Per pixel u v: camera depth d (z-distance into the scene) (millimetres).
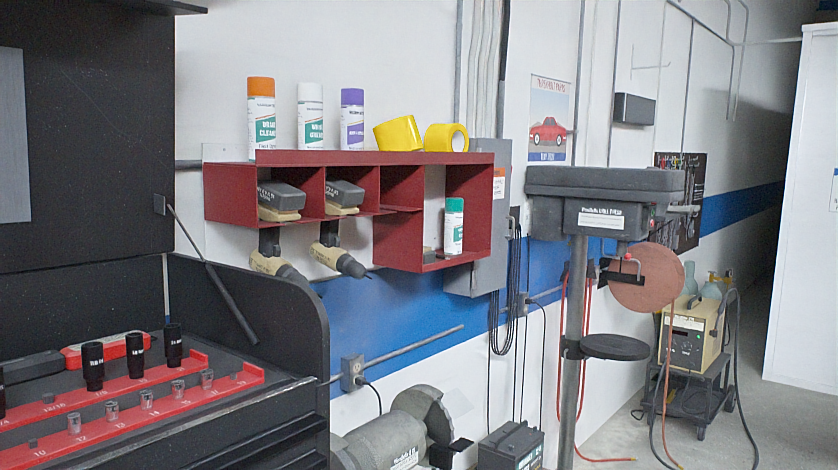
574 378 2741
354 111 1591
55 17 1065
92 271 1200
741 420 4122
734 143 6446
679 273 3509
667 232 4679
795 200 4644
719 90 5608
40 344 1139
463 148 2043
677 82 4493
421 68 2054
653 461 3549
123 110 1192
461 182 2137
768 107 7961
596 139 3366
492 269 2319
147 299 1299
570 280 2688
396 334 2113
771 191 9081
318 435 1050
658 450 3682
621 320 4086
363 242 1868
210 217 1398
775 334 4795
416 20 2003
